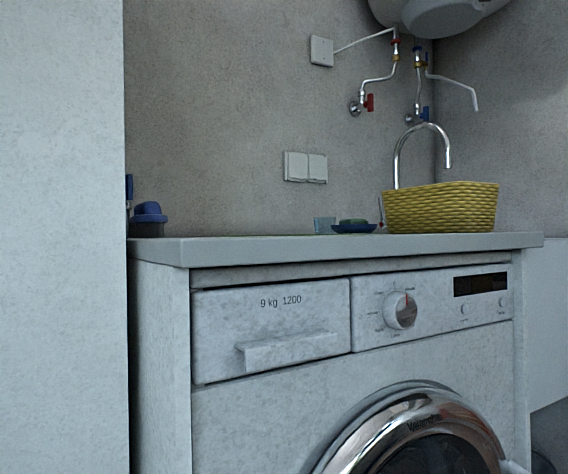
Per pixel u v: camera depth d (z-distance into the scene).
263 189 1.124
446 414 0.544
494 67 1.311
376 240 0.484
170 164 0.988
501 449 0.613
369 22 1.346
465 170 1.402
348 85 1.293
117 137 0.484
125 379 0.484
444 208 0.692
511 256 0.714
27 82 0.436
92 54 0.471
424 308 0.589
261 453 0.449
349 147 1.291
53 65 0.449
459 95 1.419
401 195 0.769
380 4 1.178
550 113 1.172
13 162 0.428
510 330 0.712
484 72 1.340
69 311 0.454
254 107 1.113
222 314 0.423
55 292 0.447
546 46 1.179
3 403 0.420
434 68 1.506
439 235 0.546
